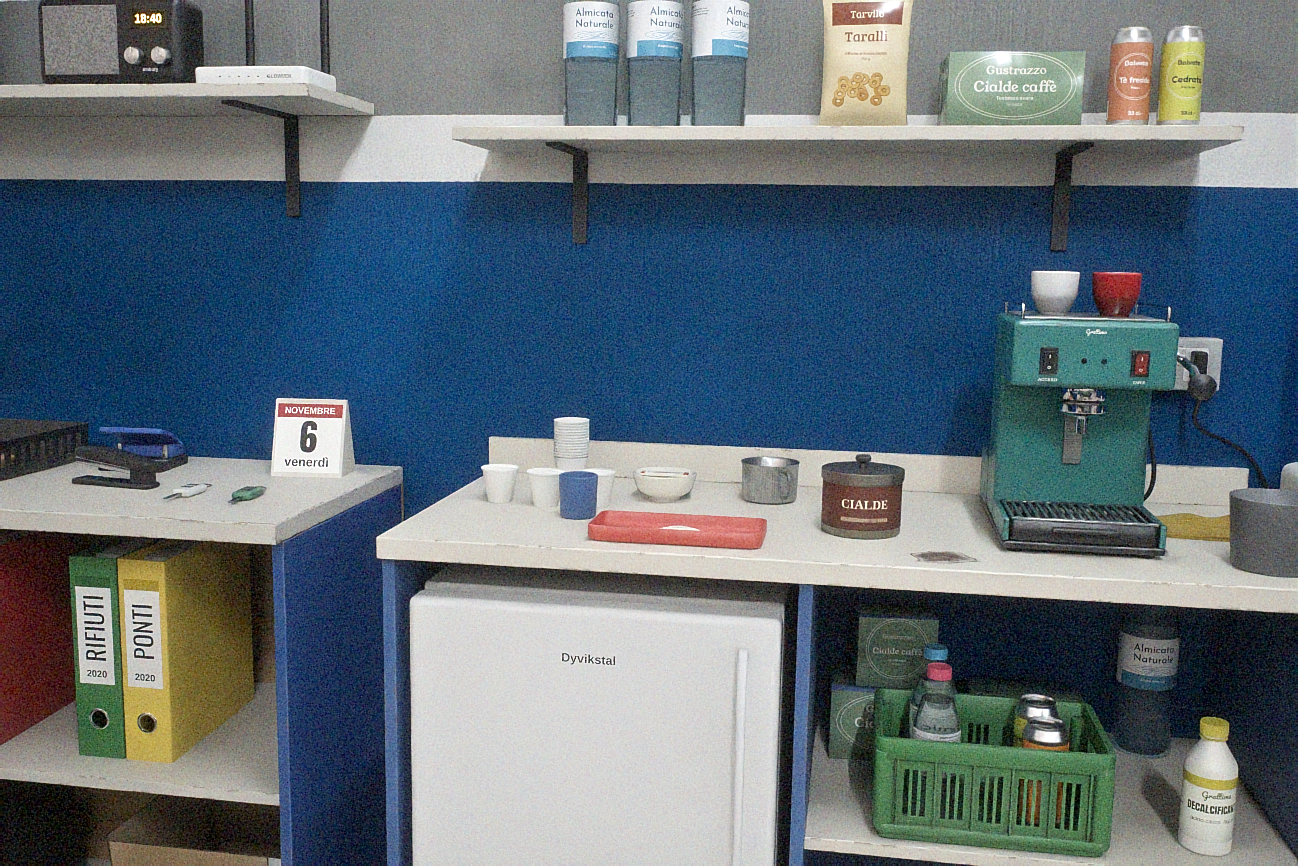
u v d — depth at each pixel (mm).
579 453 1957
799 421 2053
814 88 1973
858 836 1631
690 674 1600
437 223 2111
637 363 2085
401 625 1686
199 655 1973
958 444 2013
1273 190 1880
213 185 2170
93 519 1739
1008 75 1767
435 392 2154
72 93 1913
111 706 1903
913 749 1594
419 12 2065
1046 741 1593
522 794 1664
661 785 1628
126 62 1995
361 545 1993
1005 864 1586
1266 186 1880
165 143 2174
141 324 2231
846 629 2089
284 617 1734
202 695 1988
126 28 1987
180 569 1903
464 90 2070
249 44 2062
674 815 1631
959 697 1766
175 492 1860
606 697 1624
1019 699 1753
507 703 1649
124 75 2000
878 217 1985
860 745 1875
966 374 1996
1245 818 1702
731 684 1592
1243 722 1832
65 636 2119
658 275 2058
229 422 2229
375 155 2112
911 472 1998
